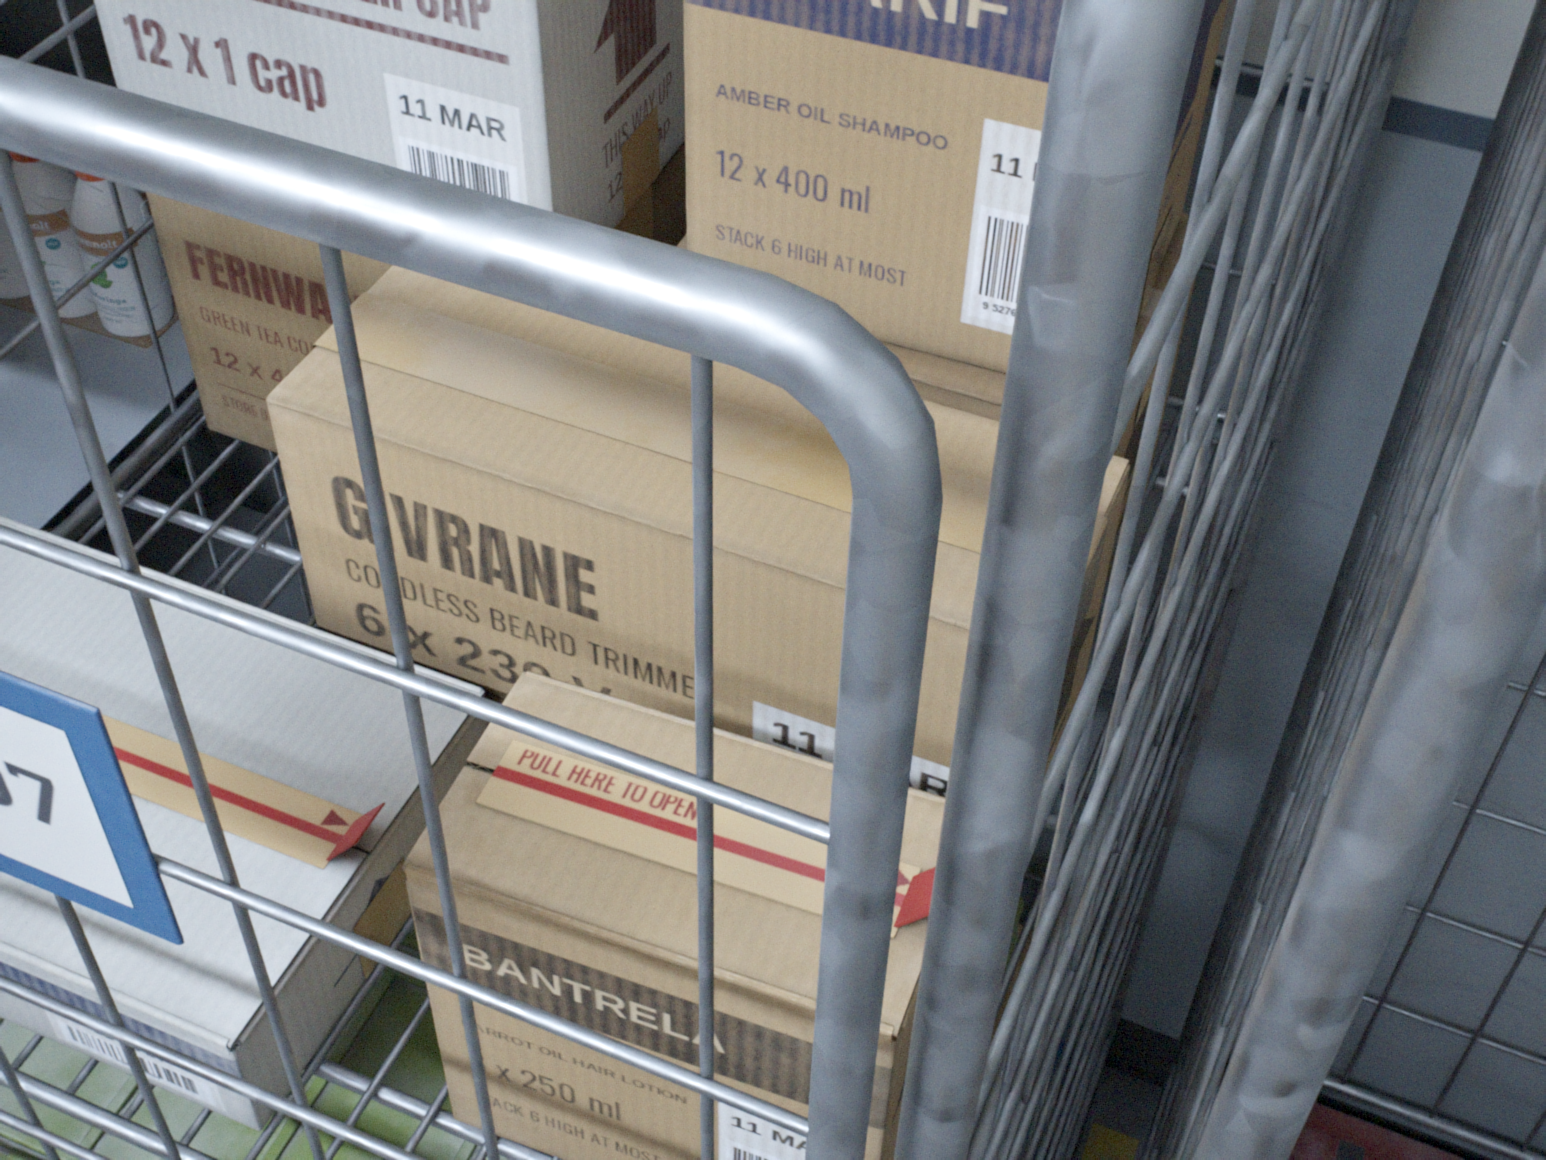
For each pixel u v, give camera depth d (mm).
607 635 957
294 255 1110
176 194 369
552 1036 823
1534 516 315
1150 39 290
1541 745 1487
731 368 963
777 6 892
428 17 950
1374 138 1131
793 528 883
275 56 1008
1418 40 1150
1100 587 963
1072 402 339
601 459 914
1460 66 1150
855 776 404
